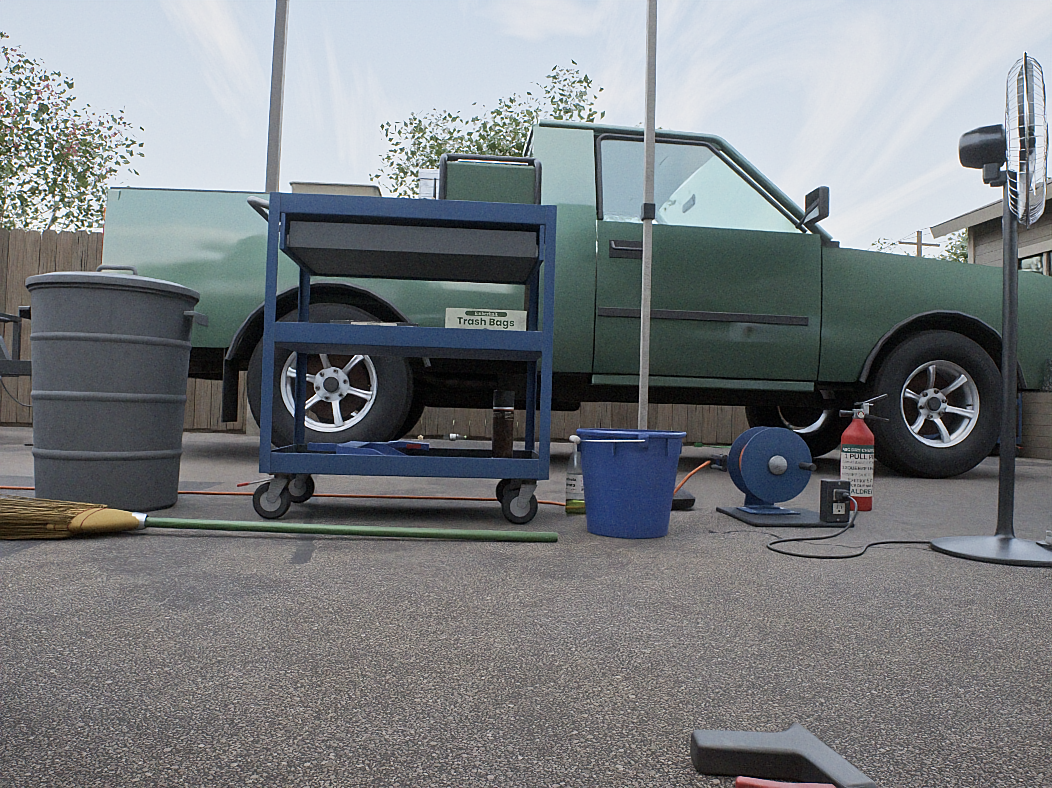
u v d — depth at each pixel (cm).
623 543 176.7
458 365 410.3
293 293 358.6
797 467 225.1
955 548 169.0
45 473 190.6
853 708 78.7
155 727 68.7
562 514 222.6
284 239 192.6
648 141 257.9
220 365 385.7
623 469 181.8
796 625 110.5
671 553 165.7
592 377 373.2
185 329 208.8
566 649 97.1
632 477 181.6
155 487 200.8
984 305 387.2
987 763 65.5
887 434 382.6
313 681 82.7
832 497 209.6
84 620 100.6
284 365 358.1
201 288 351.7
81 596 112.6
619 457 181.8
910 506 263.6
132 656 87.6
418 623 106.7
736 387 379.4
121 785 57.7
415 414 516.7
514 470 197.1
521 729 72.1
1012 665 92.6
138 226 349.6
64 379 188.0
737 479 234.7
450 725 72.5
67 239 653.0
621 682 85.6
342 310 358.4
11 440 466.3
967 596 129.7
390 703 77.4
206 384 663.1
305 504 225.9
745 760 62.9
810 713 77.3
